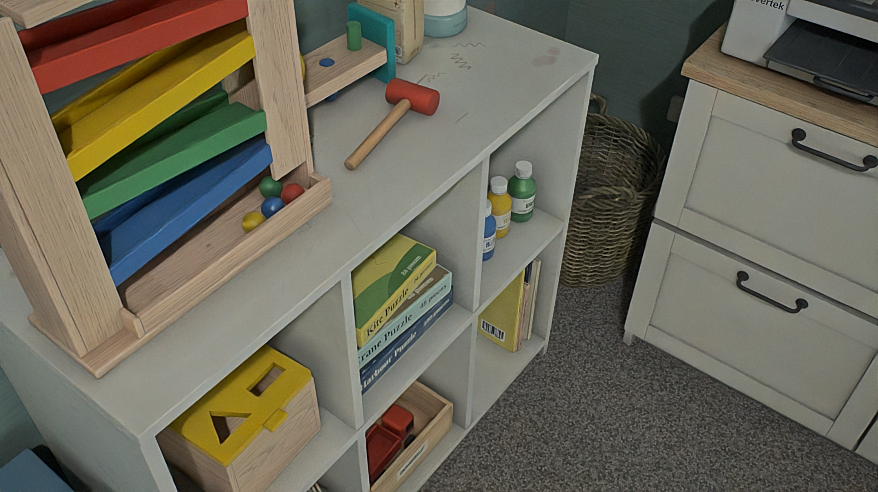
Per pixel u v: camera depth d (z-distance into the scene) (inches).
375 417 48.43
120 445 33.76
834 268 54.19
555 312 75.34
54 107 38.33
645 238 82.57
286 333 45.75
